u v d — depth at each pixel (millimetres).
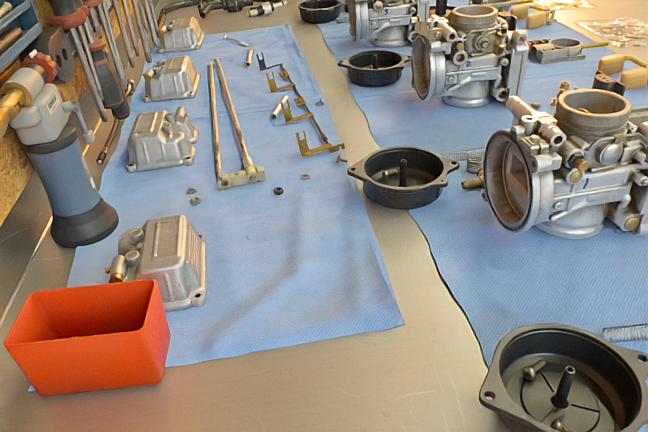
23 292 389
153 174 517
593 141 352
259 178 488
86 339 284
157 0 1095
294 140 556
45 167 393
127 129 603
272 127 584
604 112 377
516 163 407
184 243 369
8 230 391
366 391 301
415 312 347
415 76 614
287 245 411
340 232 420
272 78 704
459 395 295
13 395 315
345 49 779
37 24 410
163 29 812
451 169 441
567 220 389
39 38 415
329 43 807
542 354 307
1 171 362
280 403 298
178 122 550
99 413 301
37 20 413
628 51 701
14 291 388
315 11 879
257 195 473
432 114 585
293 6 1005
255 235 425
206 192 482
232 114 601
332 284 372
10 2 401
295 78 699
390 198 430
